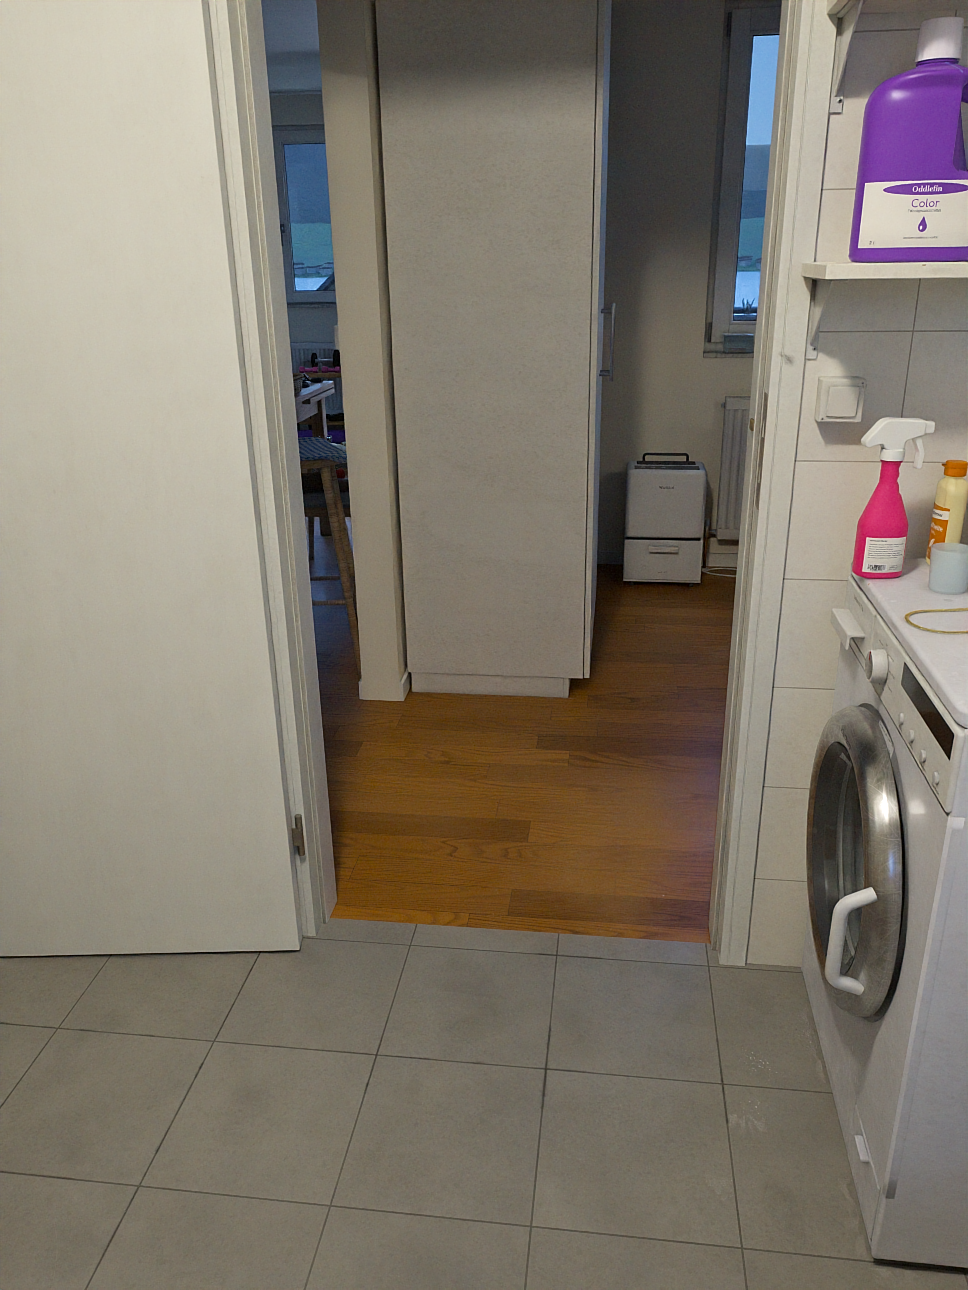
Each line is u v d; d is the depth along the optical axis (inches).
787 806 72.02
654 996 74.08
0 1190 59.41
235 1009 73.42
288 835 75.49
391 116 102.39
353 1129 63.20
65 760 72.58
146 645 69.41
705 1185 59.06
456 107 101.34
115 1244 56.05
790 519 64.46
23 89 56.87
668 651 137.85
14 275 60.48
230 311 61.44
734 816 72.45
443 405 112.53
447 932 81.40
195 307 61.32
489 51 99.15
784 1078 66.59
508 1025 71.51
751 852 73.36
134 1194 59.03
